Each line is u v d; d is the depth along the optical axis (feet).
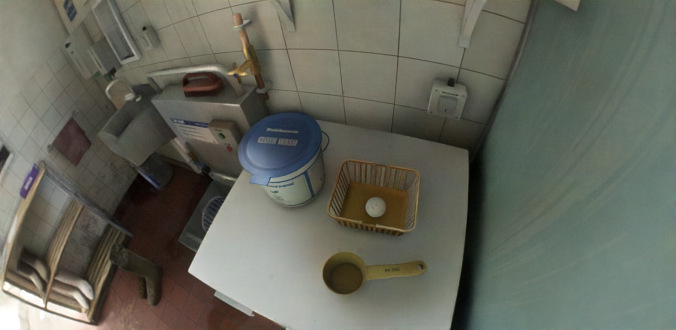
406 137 2.075
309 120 1.585
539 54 0.896
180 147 4.508
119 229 4.256
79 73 2.947
